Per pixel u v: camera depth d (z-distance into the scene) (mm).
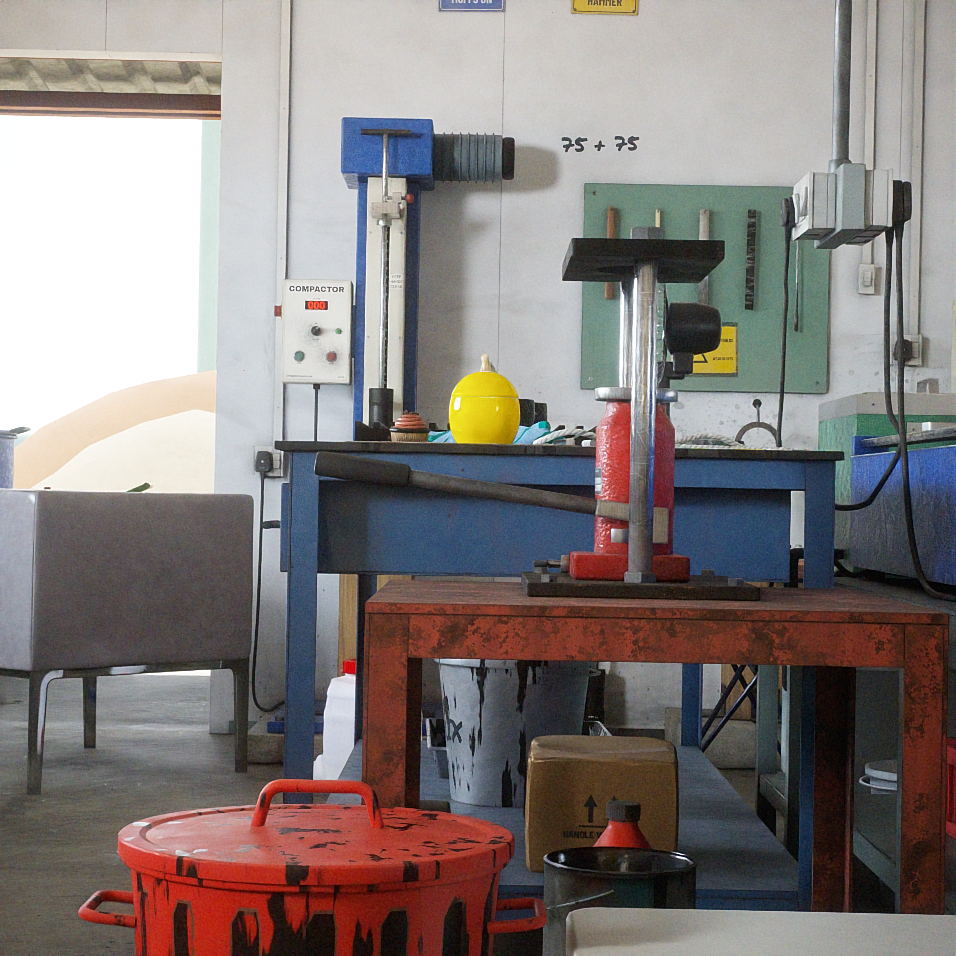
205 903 1800
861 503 3432
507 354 6468
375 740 2204
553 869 2355
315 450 2866
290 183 6471
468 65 6473
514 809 3559
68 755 5875
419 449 2856
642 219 6451
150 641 5339
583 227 6466
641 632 2204
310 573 2865
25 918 3647
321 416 6467
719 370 6448
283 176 6456
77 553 5175
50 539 5119
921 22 6456
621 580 2472
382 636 2205
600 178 6470
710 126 6471
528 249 6469
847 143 3359
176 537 5395
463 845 1891
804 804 2862
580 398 6466
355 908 1784
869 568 3622
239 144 6472
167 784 5331
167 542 5374
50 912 3702
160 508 5362
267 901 1780
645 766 2954
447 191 6471
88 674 5228
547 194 6470
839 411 4278
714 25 6472
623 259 2445
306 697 2864
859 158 6469
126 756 5875
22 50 6492
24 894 3861
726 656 2204
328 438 6467
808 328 6449
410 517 2925
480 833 1962
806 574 2864
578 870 2323
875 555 3569
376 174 6096
